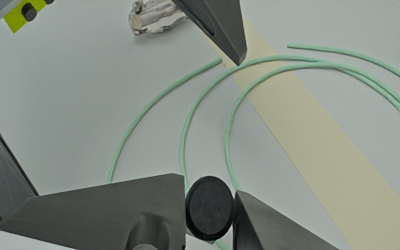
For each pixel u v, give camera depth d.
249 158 0.232
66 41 0.306
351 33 0.301
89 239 0.067
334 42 0.295
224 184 0.097
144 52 0.295
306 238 0.098
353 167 0.226
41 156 0.238
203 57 0.289
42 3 0.172
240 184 0.221
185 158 0.233
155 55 0.292
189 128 0.248
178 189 0.109
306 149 0.234
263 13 0.321
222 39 0.141
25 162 0.235
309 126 0.245
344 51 0.285
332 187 0.218
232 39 0.138
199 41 0.301
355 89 0.264
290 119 0.249
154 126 0.250
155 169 0.229
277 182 0.221
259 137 0.241
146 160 0.233
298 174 0.224
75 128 0.251
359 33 0.301
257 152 0.234
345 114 0.251
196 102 0.257
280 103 0.258
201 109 0.257
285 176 0.223
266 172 0.226
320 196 0.215
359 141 0.237
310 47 0.289
